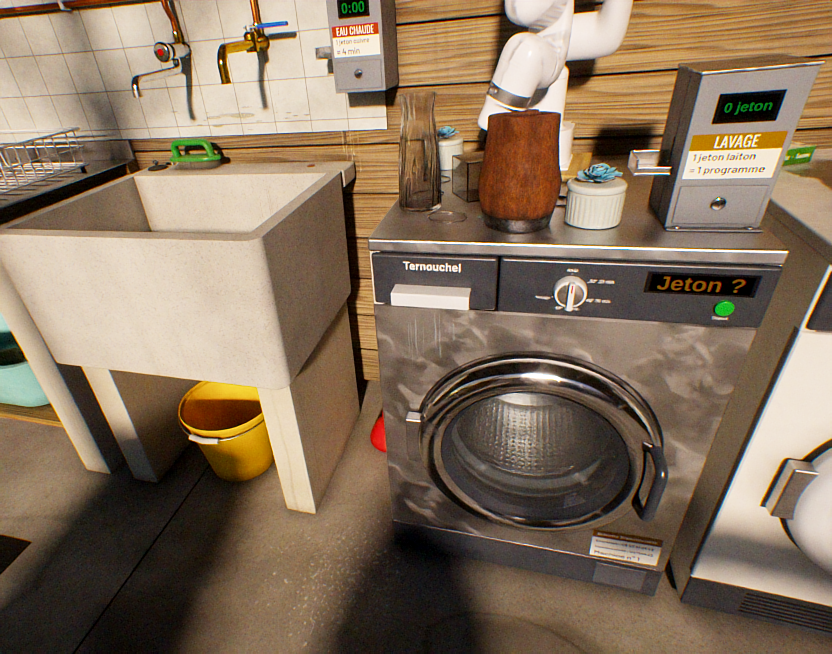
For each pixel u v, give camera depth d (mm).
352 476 1512
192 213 1478
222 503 1465
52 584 1289
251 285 961
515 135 721
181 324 1072
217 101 1416
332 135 1385
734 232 735
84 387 1474
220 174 1388
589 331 817
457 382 909
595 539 1067
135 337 1137
